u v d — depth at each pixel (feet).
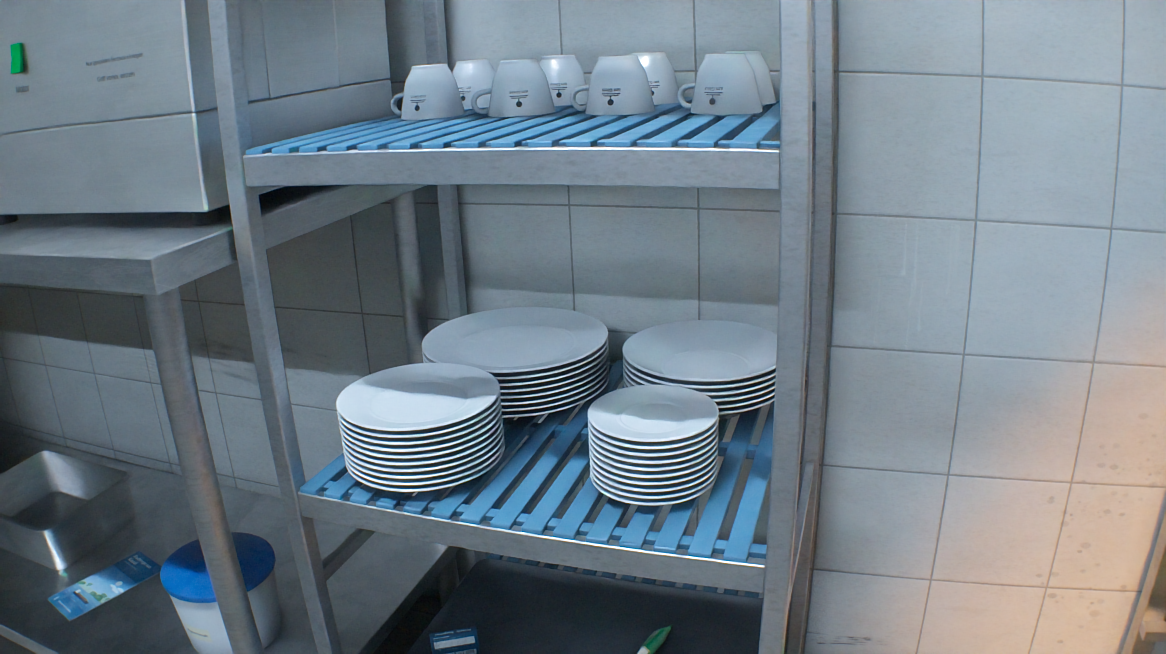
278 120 3.248
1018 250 3.643
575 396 3.734
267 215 3.141
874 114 3.685
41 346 6.140
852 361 4.072
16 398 6.503
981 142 3.559
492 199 4.434
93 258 2.682
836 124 3.756
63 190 3.139
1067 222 3.526
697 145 2.328
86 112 2.971
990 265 3.708
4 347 6.350
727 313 4.210
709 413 3.044
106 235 2.995
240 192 2.866
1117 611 3.965
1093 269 3.543
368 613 4.301
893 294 3.906
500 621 4.354
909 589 4.339
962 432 3.988
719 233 4.099
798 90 2.173
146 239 2.861
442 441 3.122
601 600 4.495
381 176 2.674
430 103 3.392
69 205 3.151
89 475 5.327
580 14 3.981
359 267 4.839
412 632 5.118
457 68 3.801
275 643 4.048
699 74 3.067
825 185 3.730
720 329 4.035
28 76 3.033
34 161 3.156
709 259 4.155
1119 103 3.285
